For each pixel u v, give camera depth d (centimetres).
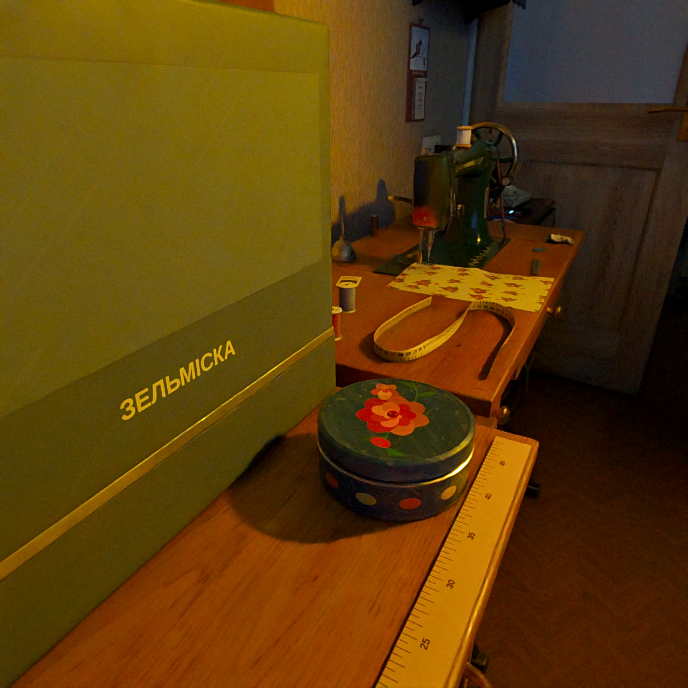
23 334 26.5
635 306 193.7
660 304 188.8
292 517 42.7
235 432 44.6
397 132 150.2
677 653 112.0
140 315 32.9
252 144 38.8
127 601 35.7
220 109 35.3
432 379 63.2
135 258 31.6
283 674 31.2
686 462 169.8
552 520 146.9
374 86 132.6
